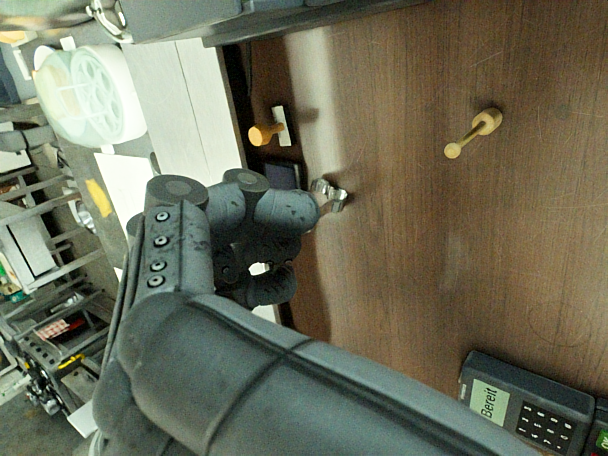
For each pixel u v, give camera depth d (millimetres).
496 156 401
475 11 359
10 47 2202
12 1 591
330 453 55
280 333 69
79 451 2527
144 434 73
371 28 423
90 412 1095
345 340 679
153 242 89
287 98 532
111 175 960
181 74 533
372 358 656
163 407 62
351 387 60
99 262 4072
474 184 427
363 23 425
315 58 479
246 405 59
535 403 452
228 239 141
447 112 411
